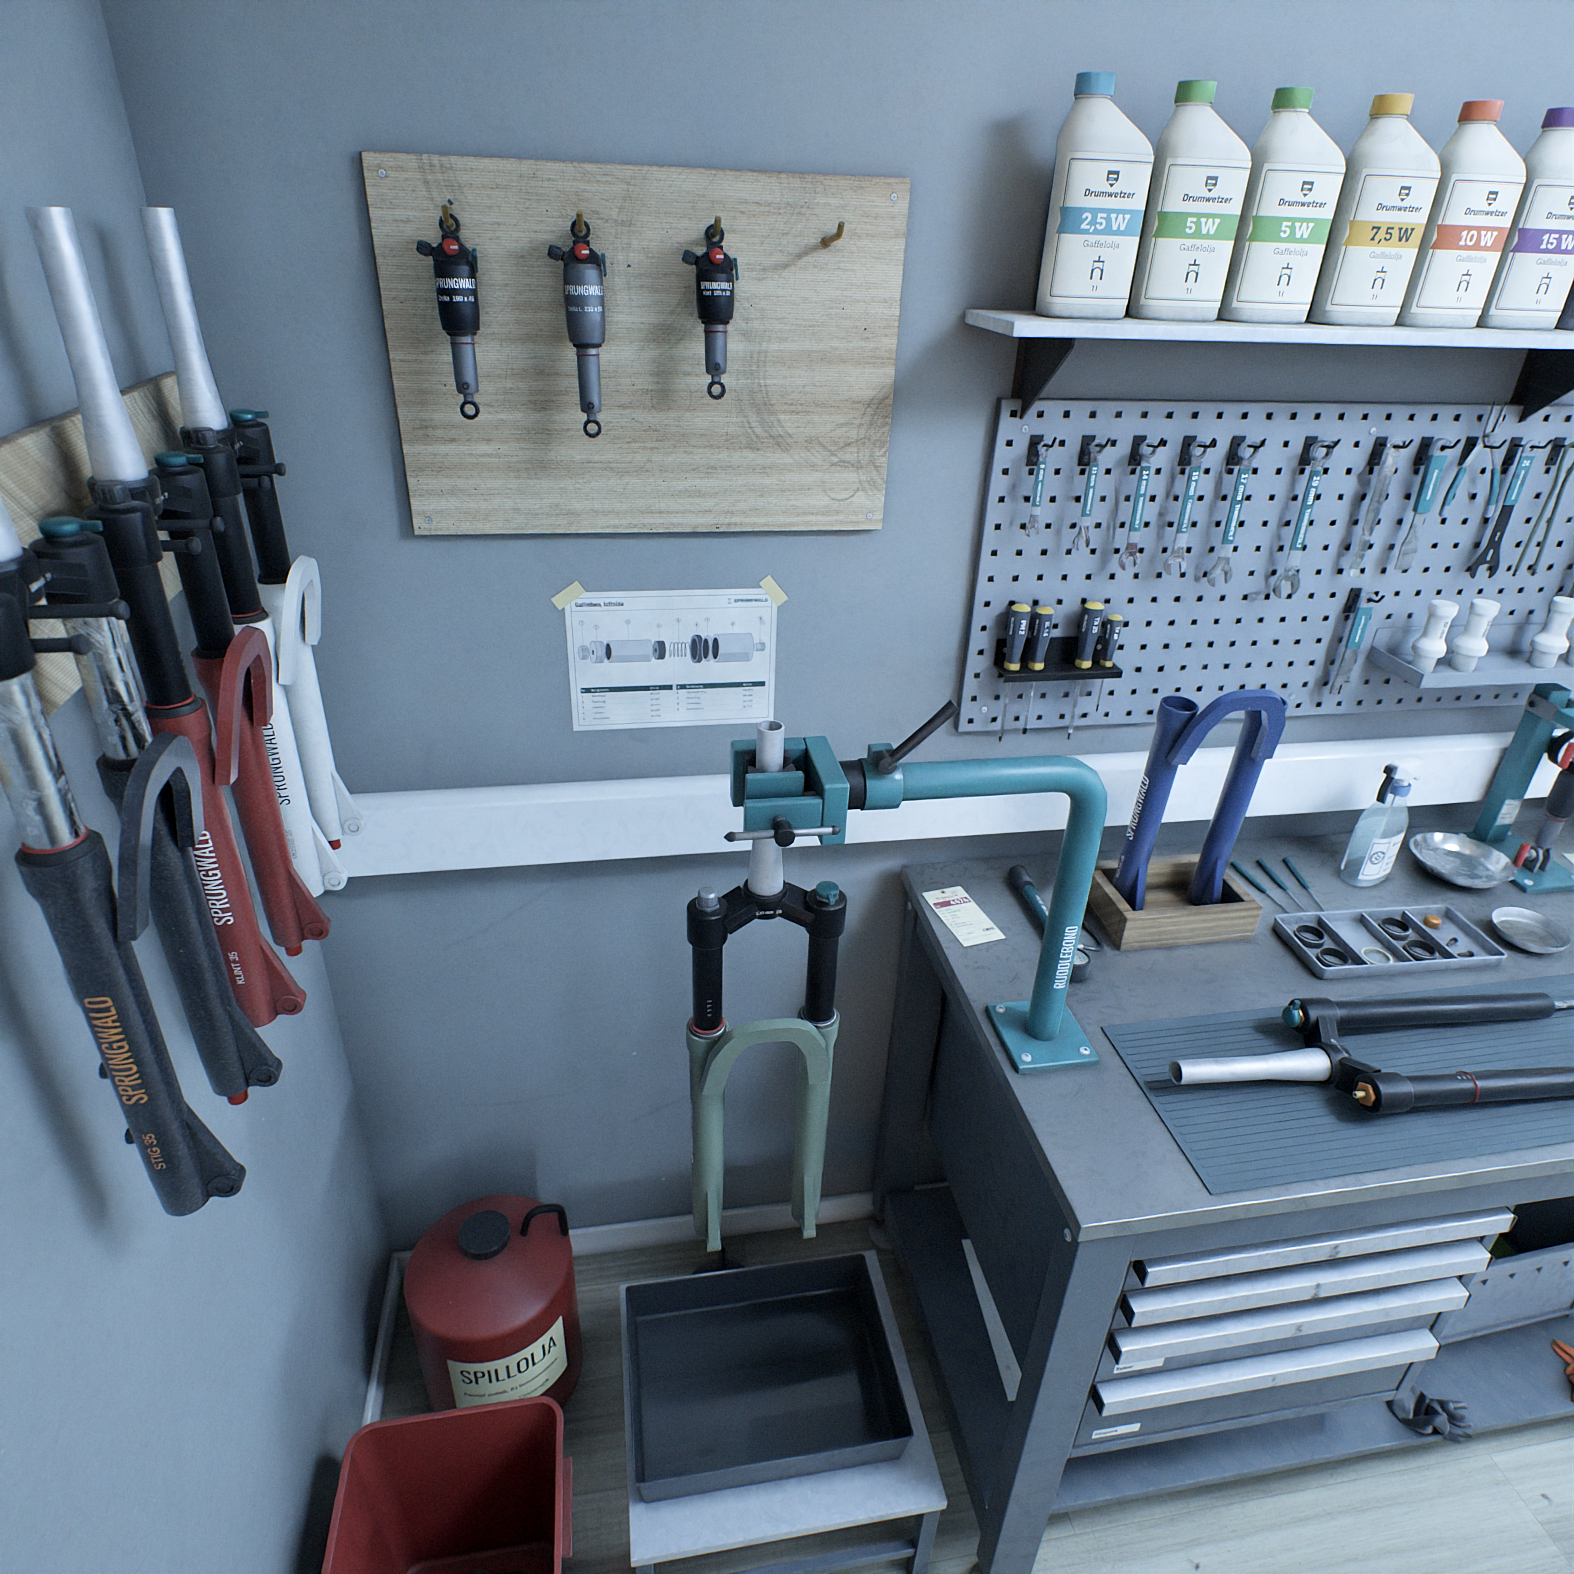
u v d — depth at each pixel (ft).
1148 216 3.964
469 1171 6.155
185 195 3.600
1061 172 3.776
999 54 3.833
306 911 3.805
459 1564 5.102
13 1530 2.424
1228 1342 4.251
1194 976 4.780
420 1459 4.771
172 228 3.167
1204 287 4.010
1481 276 4.188
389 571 4.355
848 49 3.740
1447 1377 5.613
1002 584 4.831
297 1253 4.582
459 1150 6.057
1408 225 4.019
